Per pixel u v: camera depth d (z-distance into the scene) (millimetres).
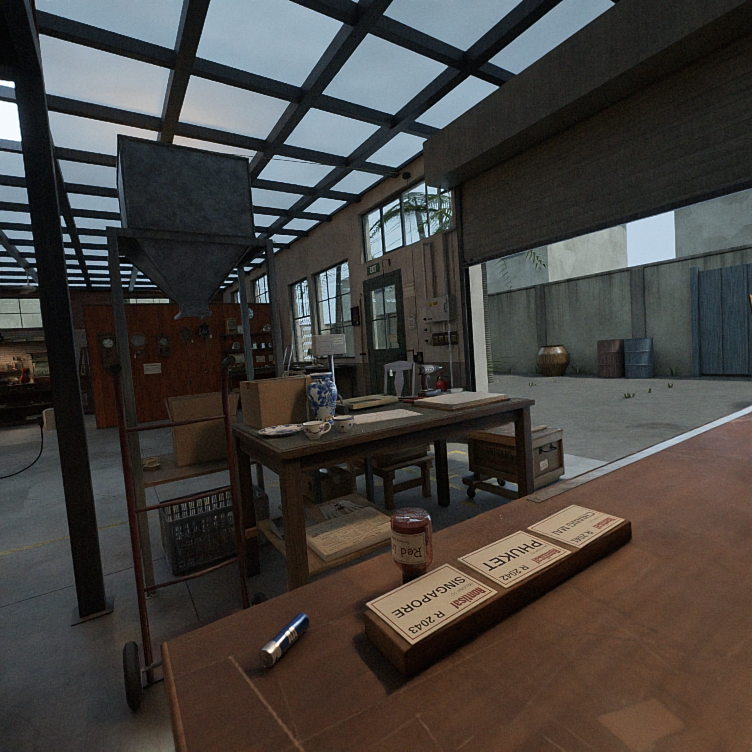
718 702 271
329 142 4477
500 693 290
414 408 2206
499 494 2706
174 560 2191
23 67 1729
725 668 297
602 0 2817
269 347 9149
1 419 8815
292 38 2952
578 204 3276
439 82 3473
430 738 261
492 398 2187
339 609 395
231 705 296
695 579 402
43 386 9117
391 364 3847
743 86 2406
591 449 3965
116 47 2785
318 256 7435
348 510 2199
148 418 7981
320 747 260
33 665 1609
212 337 8601
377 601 367
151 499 3454
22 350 10997
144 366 7931
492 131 3506
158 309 8052
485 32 3034
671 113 2712
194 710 294
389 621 339
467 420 2018
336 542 1784
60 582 2219
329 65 3086
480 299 4526
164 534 2384
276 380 1991
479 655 326
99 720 1337
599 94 2850
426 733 264
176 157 2087
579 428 4853
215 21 2753
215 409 2359
